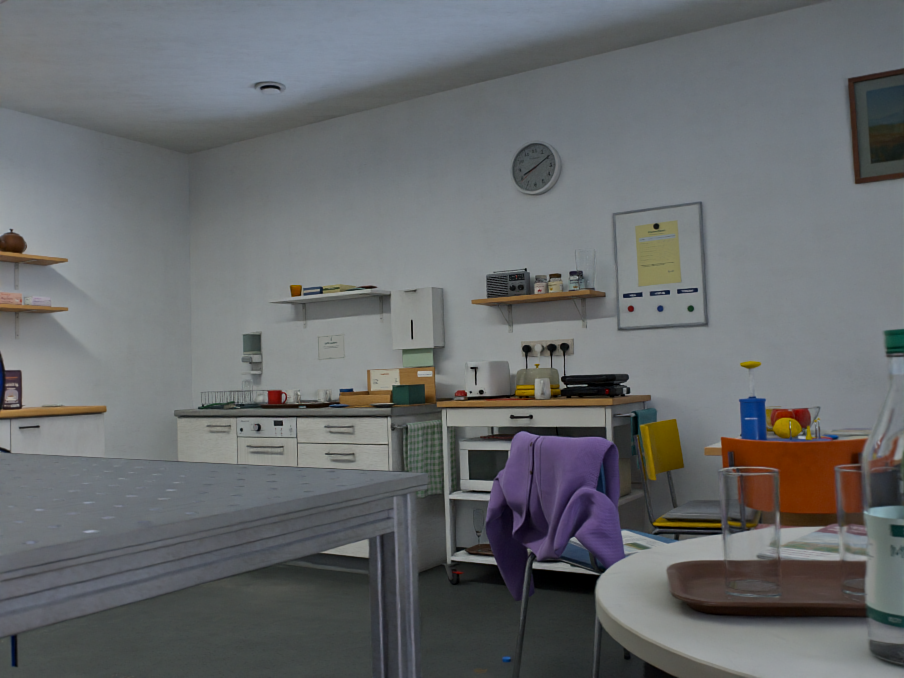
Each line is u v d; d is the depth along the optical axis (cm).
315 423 447.9
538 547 259.8
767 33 385.2
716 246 395.9
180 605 384.0
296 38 396.9
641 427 315.5
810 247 373.8
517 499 263.0
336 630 339.2
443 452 413.1
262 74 442.1
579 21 388.0
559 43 413.7
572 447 244.7
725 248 393.7
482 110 464.9
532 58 432.6
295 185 536.6
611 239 423.7
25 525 69.9
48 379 492.2
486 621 345.3
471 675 282.9
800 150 376.7
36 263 484.2
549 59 434.7
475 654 304.4
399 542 96.6
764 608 86.3
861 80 361.9
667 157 409.3
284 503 80.3
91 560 63.3
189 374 581.6
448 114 476.7
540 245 444.5
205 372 576.5
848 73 366.5
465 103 470.9
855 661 72.6
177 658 308.8
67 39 386.3
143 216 555.6
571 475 242.2
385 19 379.3
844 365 365.3
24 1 345.7
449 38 403.4
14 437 423.0
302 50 411.8
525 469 262.6
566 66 438.7
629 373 417.3
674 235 405.3
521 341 448.2
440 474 442.9
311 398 525.6
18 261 474.1
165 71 432.1
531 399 393.9
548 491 252.8
